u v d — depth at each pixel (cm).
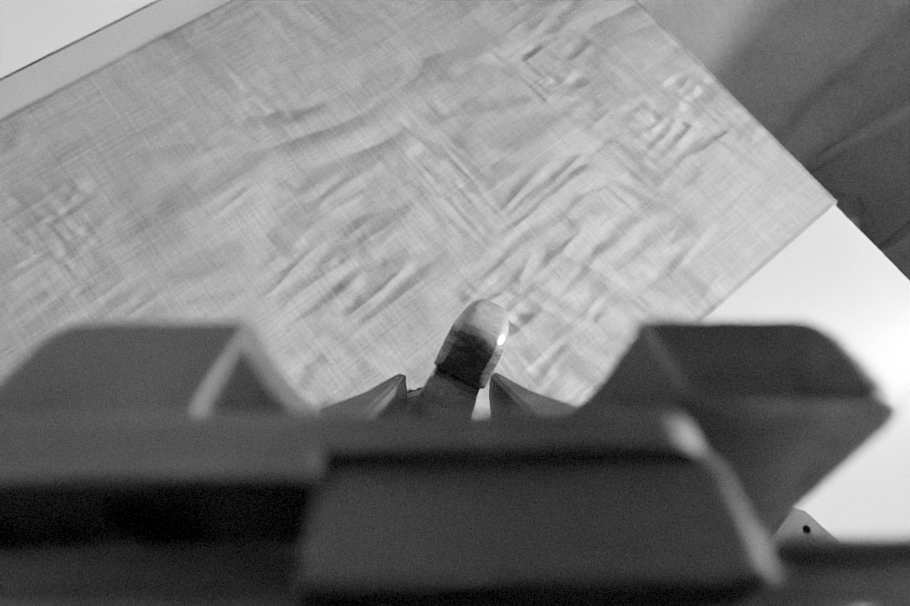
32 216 34.5
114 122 36.8
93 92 37.3
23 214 34.5
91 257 34.0
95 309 33.2
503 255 36.2
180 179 36.0
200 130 37.1
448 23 41.2
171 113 37.3
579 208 37.6
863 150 104.8
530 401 10.0
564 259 36.4
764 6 104.7
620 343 35.0
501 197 37.4
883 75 93.7
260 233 35.3
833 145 109.6
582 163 38.6
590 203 37.8
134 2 39.0
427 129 38.5
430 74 39.8
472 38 41.0
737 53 116.2
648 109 40.4
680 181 38.8
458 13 41.6
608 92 40.5
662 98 40.7
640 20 42.7
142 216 35.1
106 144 36.3
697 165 39.3
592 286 36.0
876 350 36.4
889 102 95.5
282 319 33.8
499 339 12.5
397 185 37.0
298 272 34.8
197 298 33.8
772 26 105.8
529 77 40.4
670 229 37.7
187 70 38.4
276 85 38.6
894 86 93.2
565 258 36.4
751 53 113.3
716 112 40.7
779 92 113.0
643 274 36.5
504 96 39.7
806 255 38.0
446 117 38.9
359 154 37.5
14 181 35.1
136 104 37.3
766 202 38.8
